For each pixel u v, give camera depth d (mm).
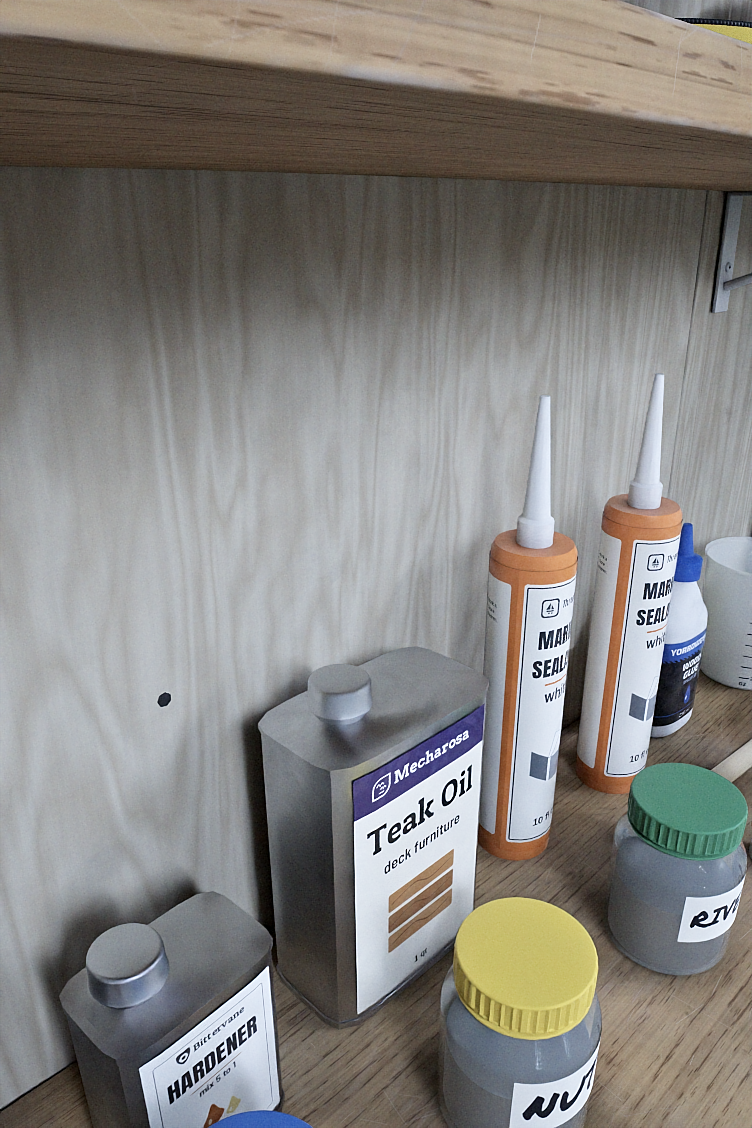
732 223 647
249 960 346
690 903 436
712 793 454
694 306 652
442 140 202
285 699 454
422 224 426
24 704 345
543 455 461
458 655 557
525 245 487
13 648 335
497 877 534
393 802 398
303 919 422
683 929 444
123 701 380
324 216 382
